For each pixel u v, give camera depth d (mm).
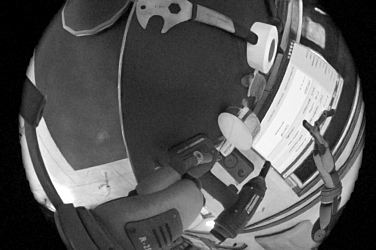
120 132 1177
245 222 119
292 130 360
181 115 197
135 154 174
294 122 347
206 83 187
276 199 684
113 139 1144
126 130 134
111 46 558
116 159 1350
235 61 199
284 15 149
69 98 463
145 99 129
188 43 114
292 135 361
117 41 567
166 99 153
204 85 187
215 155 241
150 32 78
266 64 202
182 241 4823
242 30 115
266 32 129
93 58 493
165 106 160
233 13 106
